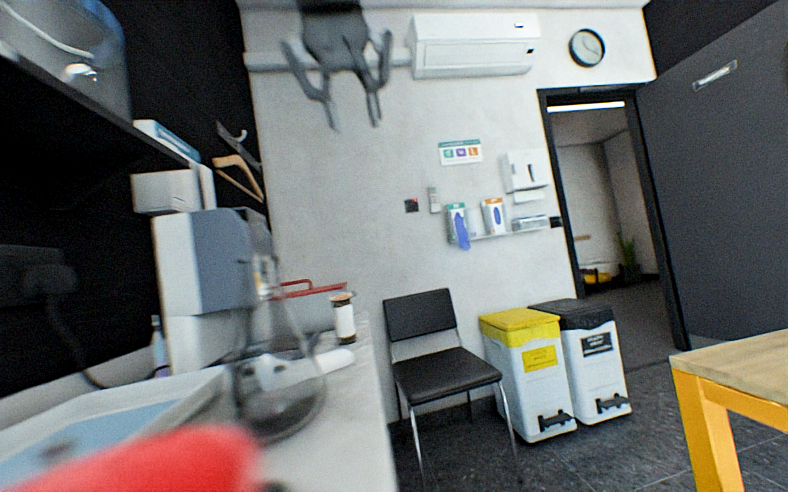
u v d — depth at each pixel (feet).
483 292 5.639
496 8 6.195
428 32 5.130
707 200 5.626
